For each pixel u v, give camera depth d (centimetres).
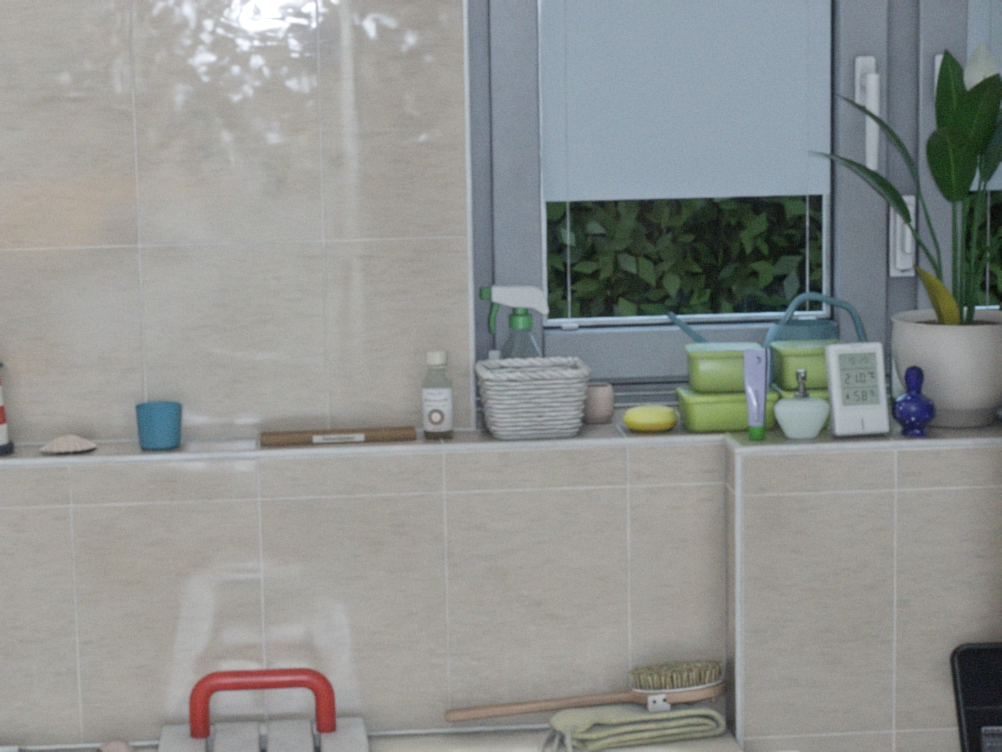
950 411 345.8
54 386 346.7
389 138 345.4
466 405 352.2
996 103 337.8
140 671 342.8
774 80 367.3
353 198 346.3
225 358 348.2
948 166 335.5
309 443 343.9
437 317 349.9
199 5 340.4
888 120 367.3
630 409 349.1
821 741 343.4
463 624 345.7
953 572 341.3
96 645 341.7
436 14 343.3
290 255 346.7
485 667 347.0
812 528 338.6
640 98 366.0
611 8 363.6
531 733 345.9
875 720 343.6
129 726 343.9
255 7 341.1
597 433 348.2
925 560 340.7
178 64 341.3
